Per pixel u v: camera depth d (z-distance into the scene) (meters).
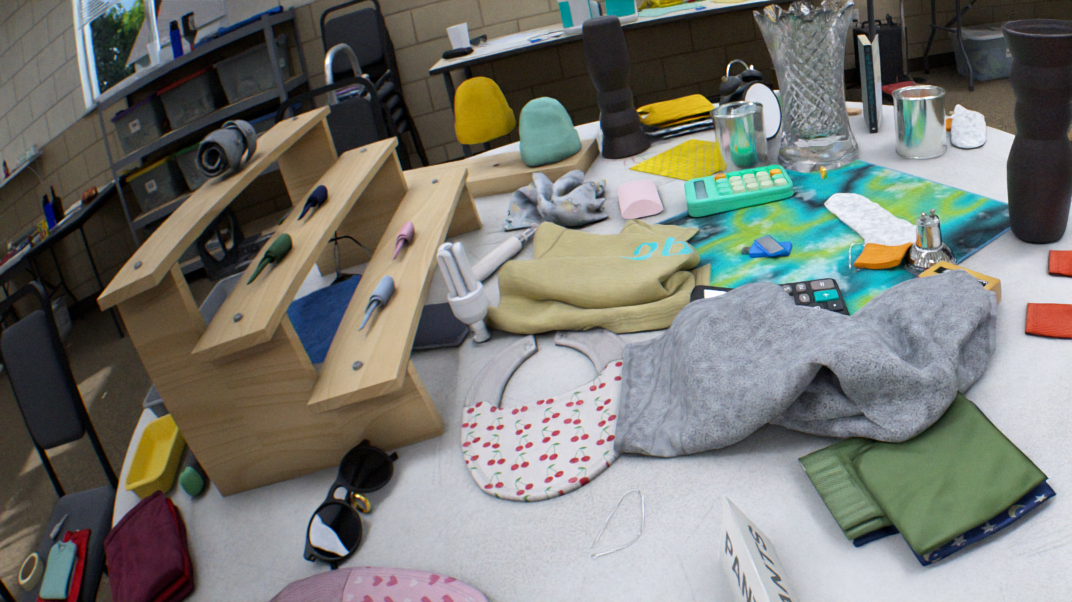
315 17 2.528
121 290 0.253
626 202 0.909
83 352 1.424
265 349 0.381
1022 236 0.801
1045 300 0.691
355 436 0.451
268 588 0.306
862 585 0.394
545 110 1.034
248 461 0.386
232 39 2.001
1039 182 0.751
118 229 1.929
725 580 0.395
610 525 0.431
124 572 0.201
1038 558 0.409
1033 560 0.408
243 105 2.148
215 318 0.363
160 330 0.305
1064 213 0.785
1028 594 0.384
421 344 0.616
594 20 1.054
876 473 0.460
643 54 3.677
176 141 2.147
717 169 1.067
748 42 3.994
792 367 0.485
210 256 1.679
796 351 0.519
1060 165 0.749
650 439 0.502
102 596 0.500
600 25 1.051
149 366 0.300
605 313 0.646
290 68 2.528
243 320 0.364
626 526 0.431
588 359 0.614
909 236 0.810
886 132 1.200
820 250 0.804
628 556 0.407
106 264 1.883
